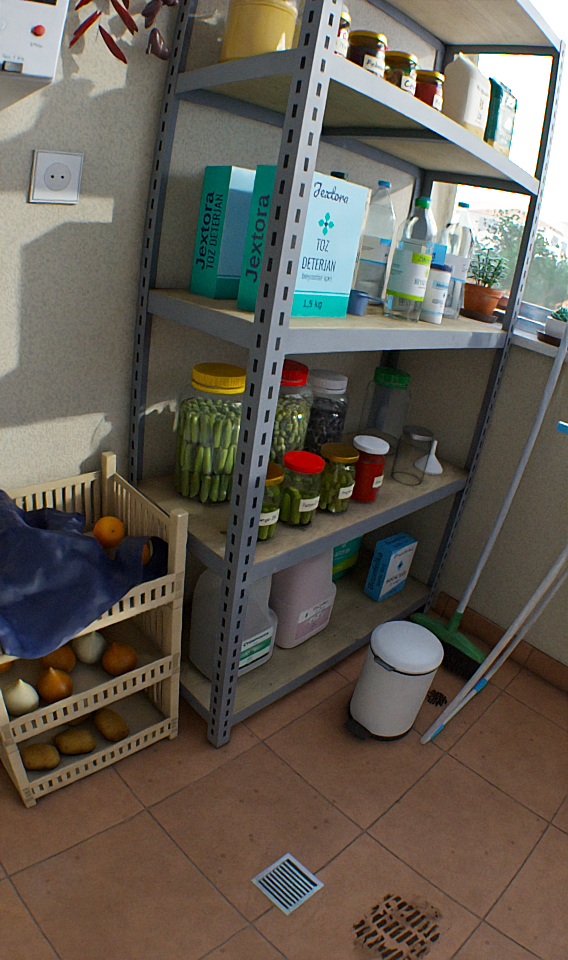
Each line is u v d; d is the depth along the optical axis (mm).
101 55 727
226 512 1131
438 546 1751
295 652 1381
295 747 1210
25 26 430
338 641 1445
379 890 881
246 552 943
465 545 1676
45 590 837
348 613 1563
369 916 824
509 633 999
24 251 813
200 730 1212
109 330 1002
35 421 966
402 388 1495
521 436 1471
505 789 1139
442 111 983
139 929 735
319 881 891
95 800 975
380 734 1252
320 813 1047
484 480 1585
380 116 919
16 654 676
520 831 1023
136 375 1063
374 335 953
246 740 1208
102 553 960
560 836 1004
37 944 653
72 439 1042
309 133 659
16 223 780
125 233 934
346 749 1224
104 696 980
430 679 1197
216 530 1061
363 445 1218
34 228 807
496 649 1026
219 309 866
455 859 956
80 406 1026
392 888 886
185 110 890
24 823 877
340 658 1430
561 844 983
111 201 884
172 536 935
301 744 1221
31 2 417
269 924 791
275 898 845
